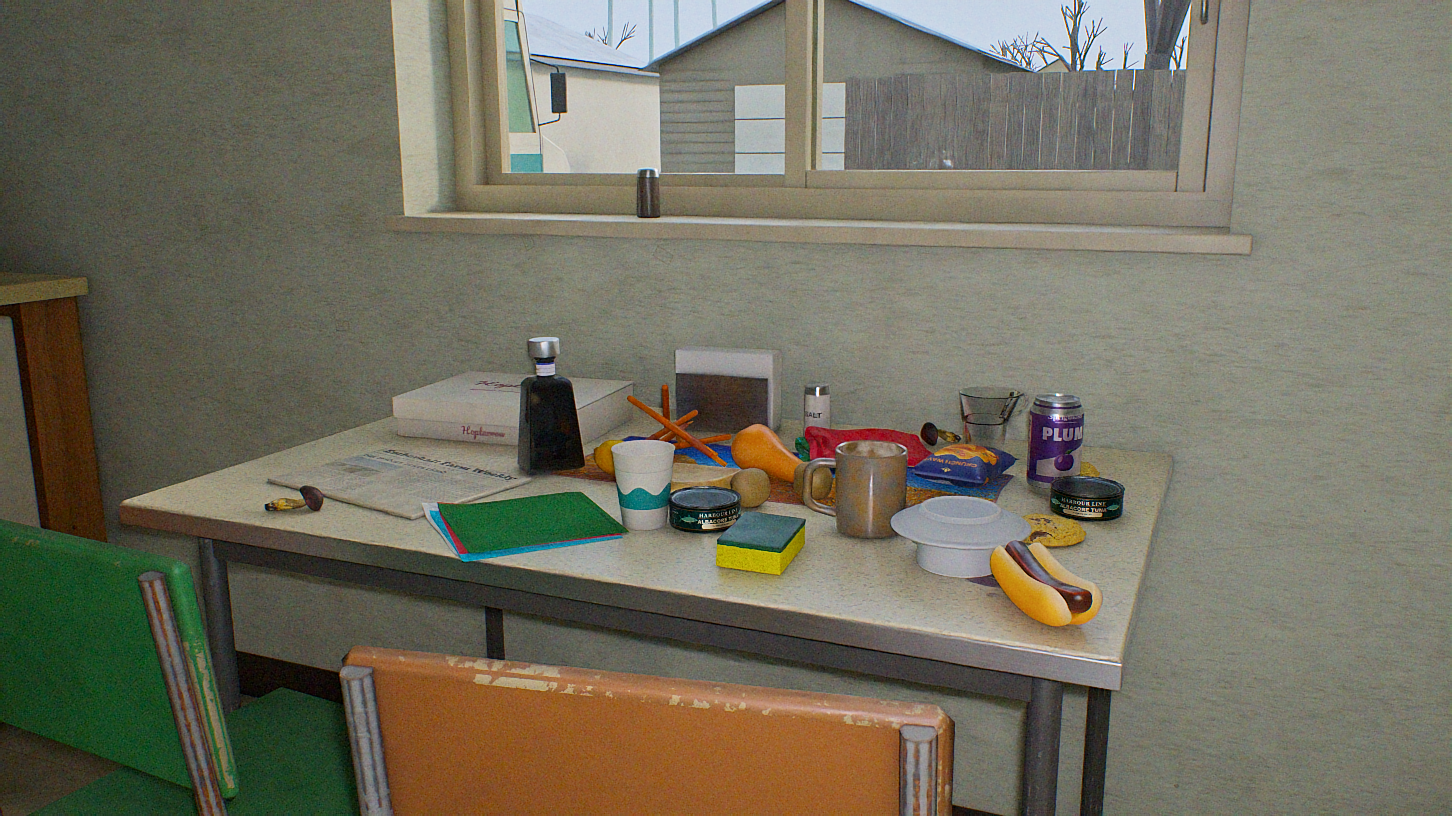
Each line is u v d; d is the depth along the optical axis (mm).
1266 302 1611
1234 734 1747
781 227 1846
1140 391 1701
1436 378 1548
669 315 1981
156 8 2294
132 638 980
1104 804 1849
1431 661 1619
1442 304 1528
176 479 2539
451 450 1714
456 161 2279
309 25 2156
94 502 2601
